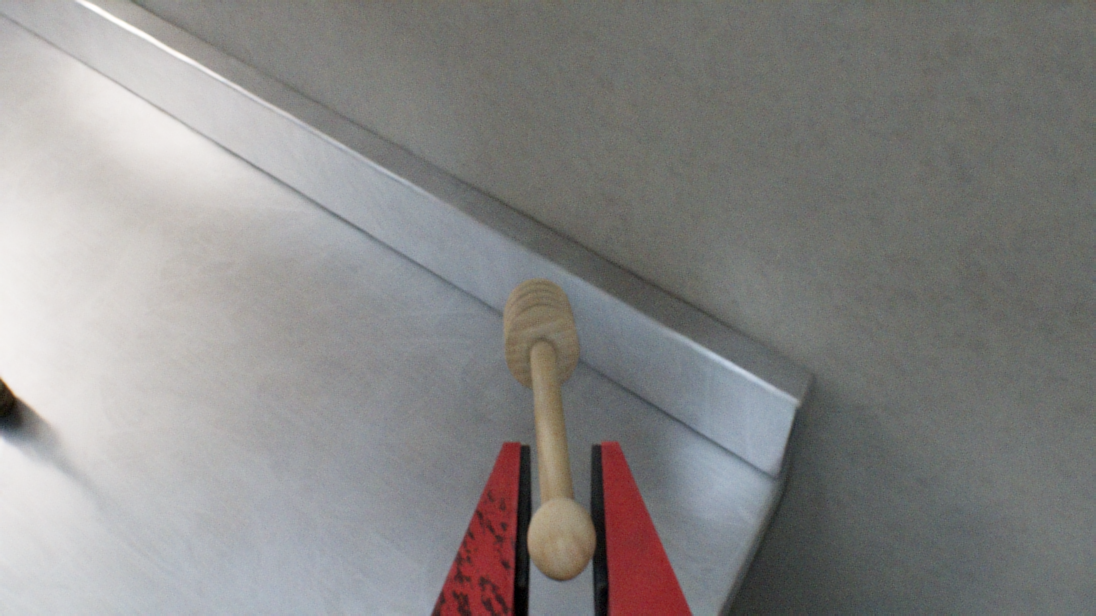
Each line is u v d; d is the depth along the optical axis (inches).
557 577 5.82
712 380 16.65
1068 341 12.50
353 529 17.14
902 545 17.74
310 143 20.36
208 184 22.59
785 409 15.86
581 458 17.86
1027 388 13.44
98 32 23.57
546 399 7.58
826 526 18.94
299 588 16.50
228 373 19.28
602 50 14.42
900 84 11.63
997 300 12.79
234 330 19.94
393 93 18.71
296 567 16.74
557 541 5.74
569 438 18.13
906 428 15.58
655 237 16.49
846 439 16.76
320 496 17.56
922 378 14.62
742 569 16.82
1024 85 10.66
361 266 20.89
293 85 20.98
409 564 16.70
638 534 6.11
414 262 20.92
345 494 17.56
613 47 14.24
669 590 5.73
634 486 6.48
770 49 12.50
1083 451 13.54
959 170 11.88
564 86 15.47
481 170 18.52
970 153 11.63
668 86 14.05
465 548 6.00
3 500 17.71
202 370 19.35
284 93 20.75
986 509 15.62
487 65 16.35
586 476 17.63
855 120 12.37
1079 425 13.28
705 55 13.24
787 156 13.48
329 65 19.52
